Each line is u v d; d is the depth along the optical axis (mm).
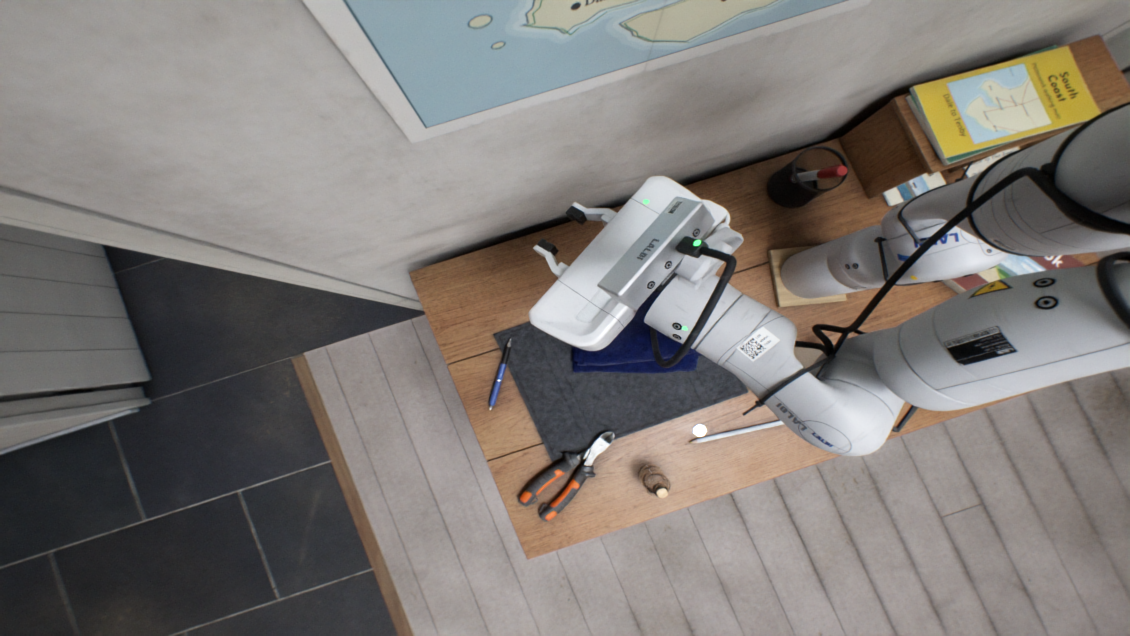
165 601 1472
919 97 675
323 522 1494
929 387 292
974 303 265
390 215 576
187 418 1520
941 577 1487
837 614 1476
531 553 778
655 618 1473
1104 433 1527
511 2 286
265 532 1491
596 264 440
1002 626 1475
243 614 1470
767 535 1496
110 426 1519
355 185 468
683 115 556
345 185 462
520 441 793
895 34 519
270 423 1520
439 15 278
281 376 1532
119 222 402
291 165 396
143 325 1544
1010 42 670
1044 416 1531
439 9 273
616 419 793
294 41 269
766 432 796
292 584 1478
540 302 444
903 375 302
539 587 1480
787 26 418
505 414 797
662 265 320
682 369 781
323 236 574
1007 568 1490
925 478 1513
